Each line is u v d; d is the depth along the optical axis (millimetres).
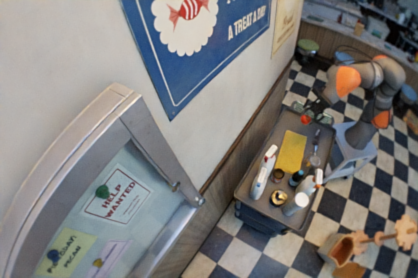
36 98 148
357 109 2296
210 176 826
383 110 907
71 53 165
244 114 876
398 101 2350
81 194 190
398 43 2859
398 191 1565
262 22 578
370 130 1140
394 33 2763
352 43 2396
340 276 1107
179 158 523
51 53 142
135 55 253
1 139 115
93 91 219
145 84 300
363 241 1273
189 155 570
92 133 190
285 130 1211
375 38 2195
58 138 192
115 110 207
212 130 638
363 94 2465
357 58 2531
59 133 195
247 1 432
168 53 307
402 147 1870
